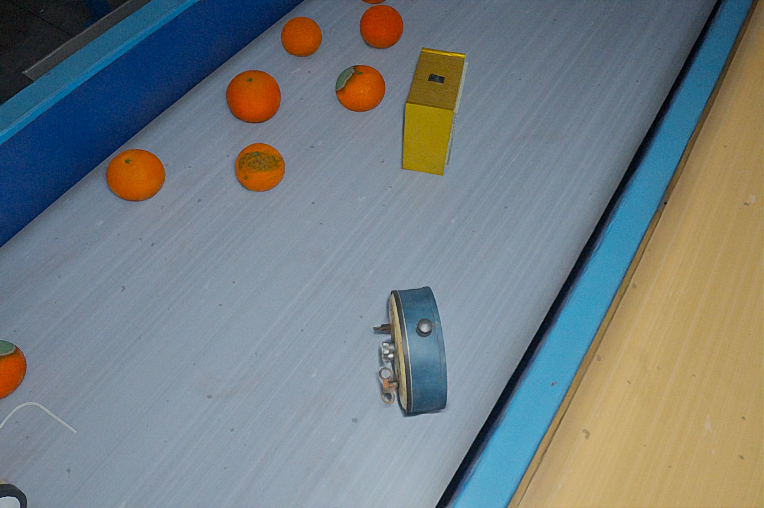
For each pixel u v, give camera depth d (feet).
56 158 1.861
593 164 2.048
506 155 2.066
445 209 1.929
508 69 2.327
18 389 1.569
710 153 1.567
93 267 1.792
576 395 1.185
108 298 1.732
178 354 1.635
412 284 1.769
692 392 1.188
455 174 2.014
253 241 1.852
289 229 1.879
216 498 1.423
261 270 1.792
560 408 1.380
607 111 2.200
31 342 1.648
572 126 2.152
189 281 1.768
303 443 1.502
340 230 1.878
